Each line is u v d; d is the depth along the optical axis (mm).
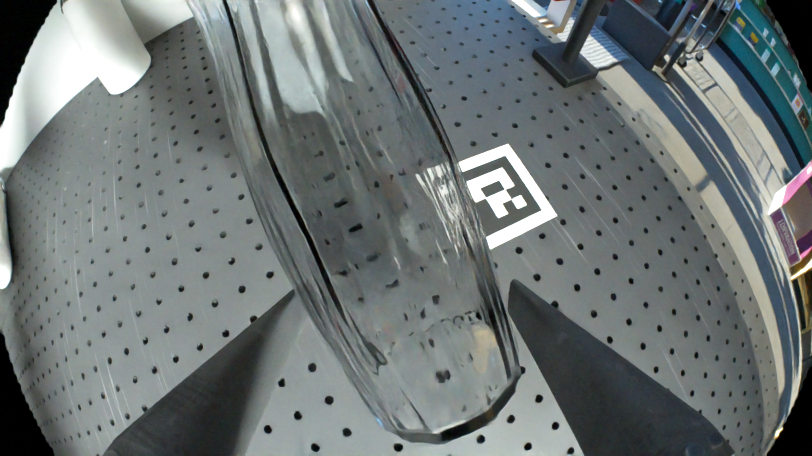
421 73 319
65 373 179
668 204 275
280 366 98
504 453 192
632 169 288
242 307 223
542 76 329
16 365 150
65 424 155
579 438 67
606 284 241
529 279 241
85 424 164
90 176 261
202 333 213
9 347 154
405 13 364
